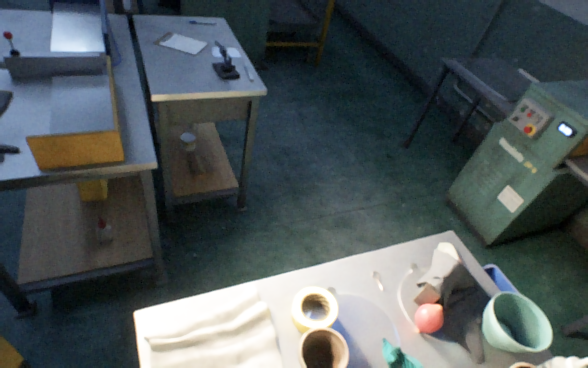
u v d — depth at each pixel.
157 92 1.501
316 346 0.887
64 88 1.425
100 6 1.740
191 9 2.964
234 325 0.877
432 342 0.982
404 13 3.946
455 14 3.355
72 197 1.893
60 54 1.459
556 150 1.915
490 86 2.375
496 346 0.995
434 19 3.586
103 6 1.745
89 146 1.148
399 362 0.905
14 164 1.140
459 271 1.034
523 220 2.277
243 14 3.153
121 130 1.343
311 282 1.044
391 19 4.147
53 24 1.662
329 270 1.084
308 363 0.876
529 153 2.046
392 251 1.181
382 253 1.167
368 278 1.090
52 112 1.315
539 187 2.022
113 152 1.197
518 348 0.919
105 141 1.157
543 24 2.674
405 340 0.972
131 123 1.381
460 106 3.462
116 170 1.223
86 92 1.433
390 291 1.072
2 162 1.137
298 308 0.925
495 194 2.285
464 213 2.533
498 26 2.992
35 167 1.147
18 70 1.431
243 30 3.258
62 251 1.673
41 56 1.426
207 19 2.097
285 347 0.901
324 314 0.980
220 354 0.832
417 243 1.225
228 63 1.656
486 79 2.447
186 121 1.712
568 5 2.510
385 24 4.253
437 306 0.969
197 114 1.707
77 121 1.306
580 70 2.500
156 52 1.727
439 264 1.078
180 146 2.321
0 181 1.093
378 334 0.968
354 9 4.754
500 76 2.550
